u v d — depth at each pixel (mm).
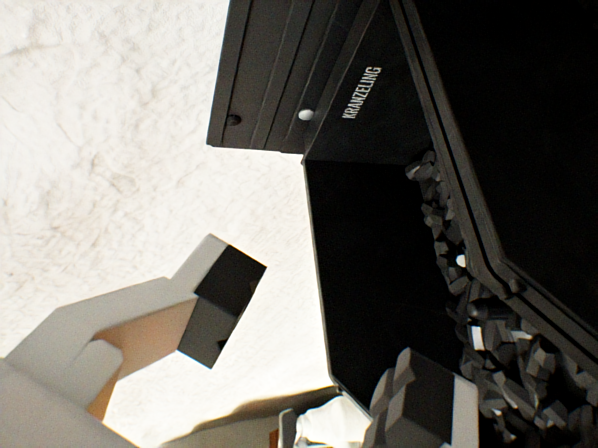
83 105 252
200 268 95
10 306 361
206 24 232
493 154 127
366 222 259
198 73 259
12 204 283
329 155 272
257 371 1180
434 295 243
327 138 259
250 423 2151
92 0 201
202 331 94
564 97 148
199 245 100
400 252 253
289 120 279
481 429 211
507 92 143
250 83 251
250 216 404
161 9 217
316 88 249
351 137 260
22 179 277
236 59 233
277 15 216
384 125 253
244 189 368
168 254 405
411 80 226
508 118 137
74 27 210
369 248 250
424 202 261
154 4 213
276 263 534
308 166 271
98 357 73
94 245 355
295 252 526
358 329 224
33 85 235
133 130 279
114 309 81
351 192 268
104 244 363
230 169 343
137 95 258
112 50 227
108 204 327
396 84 227
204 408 1449
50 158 276
